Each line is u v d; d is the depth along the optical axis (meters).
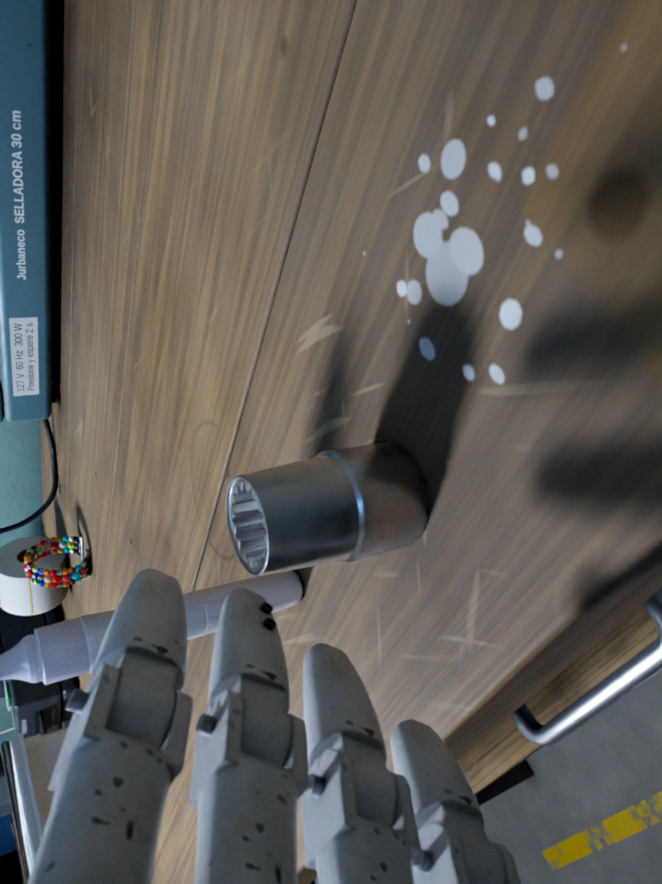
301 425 0.227
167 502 0.381
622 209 0.114
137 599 0.114
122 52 0.333
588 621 0.146
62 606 0.886
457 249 0.149
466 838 0.108
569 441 0.131
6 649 0.848
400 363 0.174
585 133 0.118
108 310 0.435
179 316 0.317
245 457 0.273
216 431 0.297
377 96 0.166
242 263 0.248
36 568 0.614
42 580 0.616
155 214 0.326
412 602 0.185
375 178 0.172
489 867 0.105
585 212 0.120
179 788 0.459
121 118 0.350
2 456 0.833
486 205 0.141
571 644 0.159
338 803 0.100
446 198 0.150
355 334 0.190
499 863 0.107
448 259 0.153
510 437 0.144
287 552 0.155
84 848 0.072
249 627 0.124
